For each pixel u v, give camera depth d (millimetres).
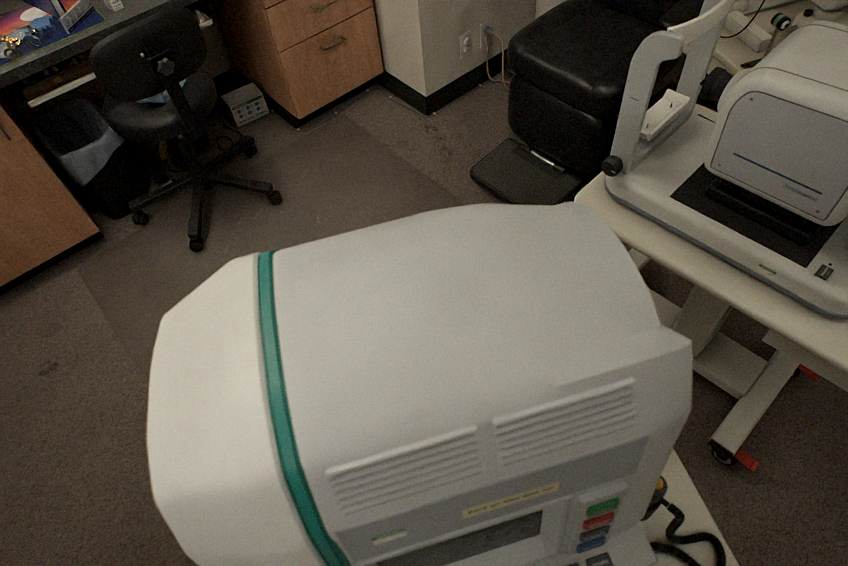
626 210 1390
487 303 595
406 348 569
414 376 554
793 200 1101
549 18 2167
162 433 561
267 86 2723
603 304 611
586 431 572
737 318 1974
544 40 2111
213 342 598
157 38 1772
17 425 1949
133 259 2352
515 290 607
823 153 1007
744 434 1601
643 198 1329
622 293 631
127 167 2378
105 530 1719
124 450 1865
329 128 2752
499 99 2785
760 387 1677
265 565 583
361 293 620
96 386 2015
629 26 2103
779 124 1032
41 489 1810
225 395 551
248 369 565
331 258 675
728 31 1603
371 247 680
